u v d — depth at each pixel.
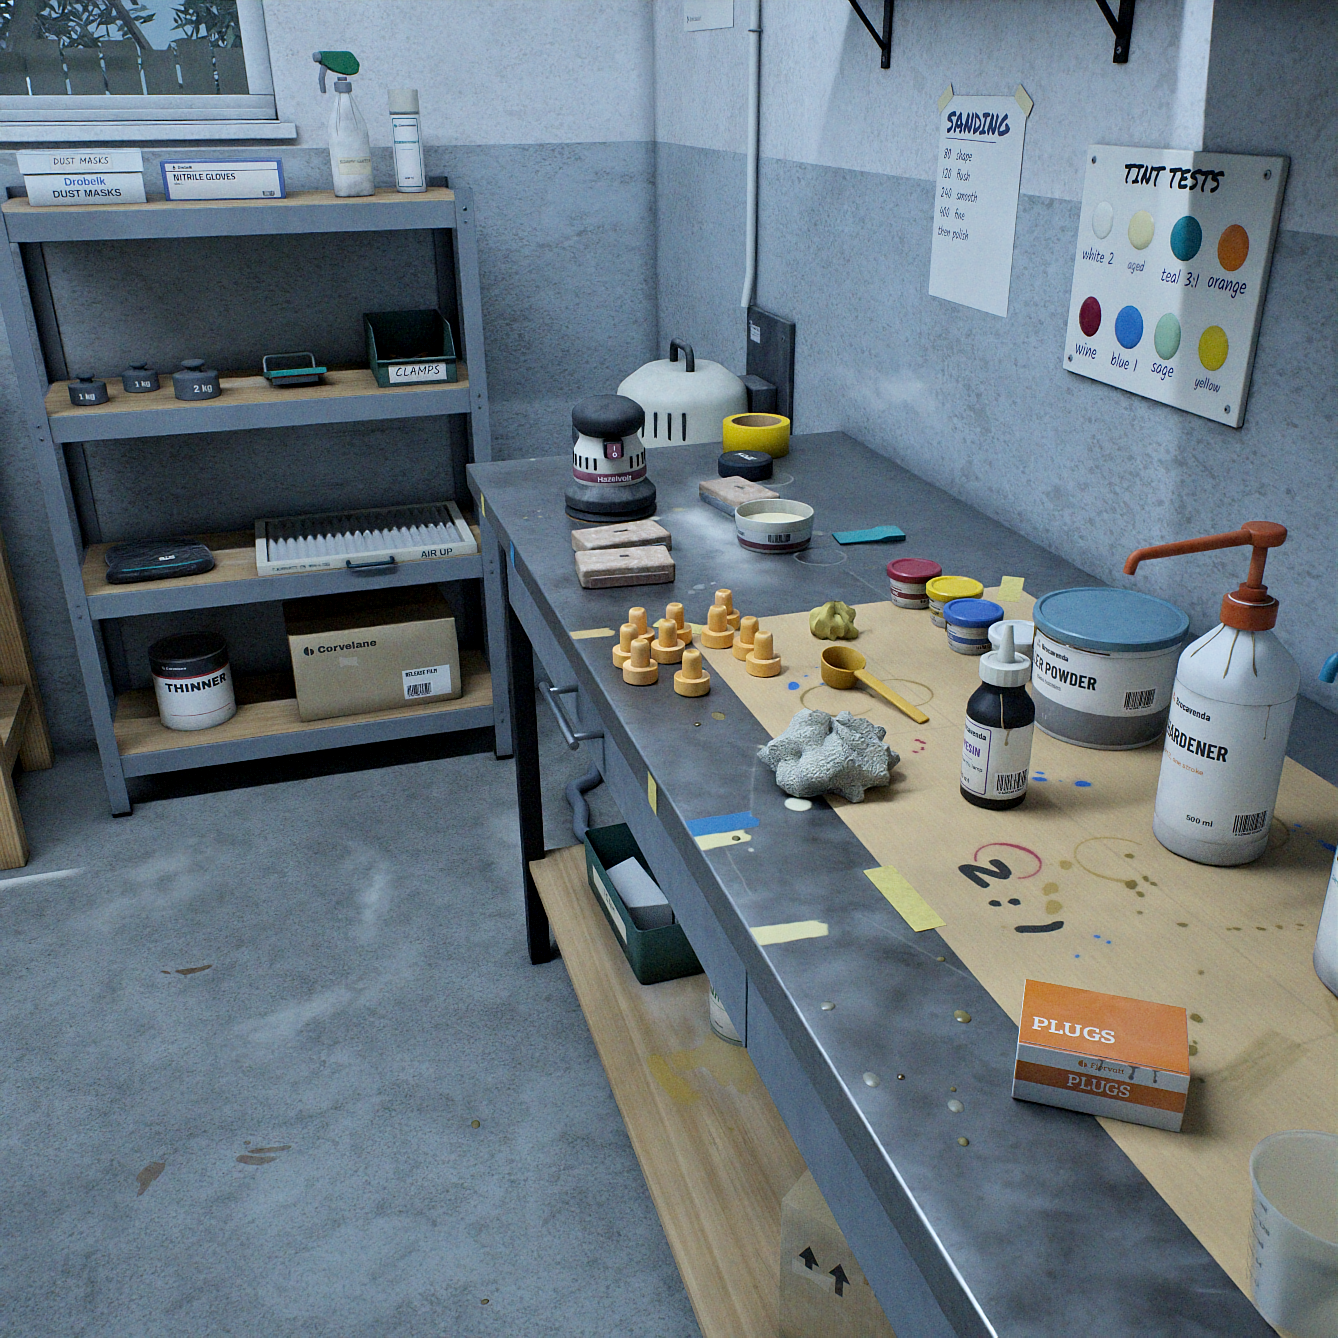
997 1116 0.741
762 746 1.149
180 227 2.415
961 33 1.661
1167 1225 0.671
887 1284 0.852
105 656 2.999
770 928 0.904
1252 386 1.247
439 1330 1.660
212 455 2.933
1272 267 1.204
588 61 2.844
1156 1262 0.651
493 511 1.791
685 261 2.842
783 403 2.367
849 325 2.084
